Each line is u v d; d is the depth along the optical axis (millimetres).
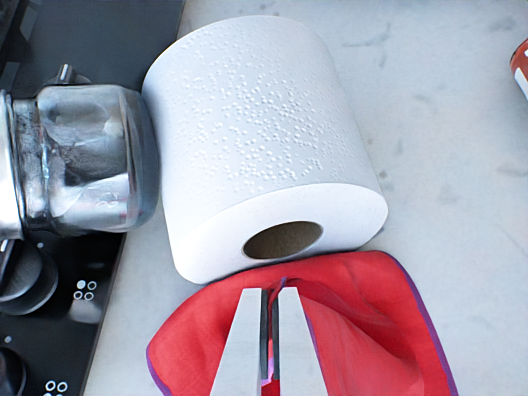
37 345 364
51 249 390
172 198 311
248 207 286
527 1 451
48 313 372
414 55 440
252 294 207
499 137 406
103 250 386
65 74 402
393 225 386
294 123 298
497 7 451
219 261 328
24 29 469
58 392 351
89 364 359
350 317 356
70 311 371
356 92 431
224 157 293
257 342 177
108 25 465
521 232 378
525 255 371
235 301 352
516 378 343
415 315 360
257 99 303
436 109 420
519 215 382
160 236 396
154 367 338
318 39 347
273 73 311
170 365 336
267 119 297
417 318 359
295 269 334
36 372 357
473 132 410
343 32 454
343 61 443
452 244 378
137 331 370
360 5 464
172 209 311
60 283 379
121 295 381
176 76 323
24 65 454
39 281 356
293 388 155
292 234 350
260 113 299
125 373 361
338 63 443
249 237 313
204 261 324
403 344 349
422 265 374
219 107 304
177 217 305
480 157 401
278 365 183
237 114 300
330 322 268
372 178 311
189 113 311
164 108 325
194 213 294
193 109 310
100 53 454
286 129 296
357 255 352
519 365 345
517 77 399
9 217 306
